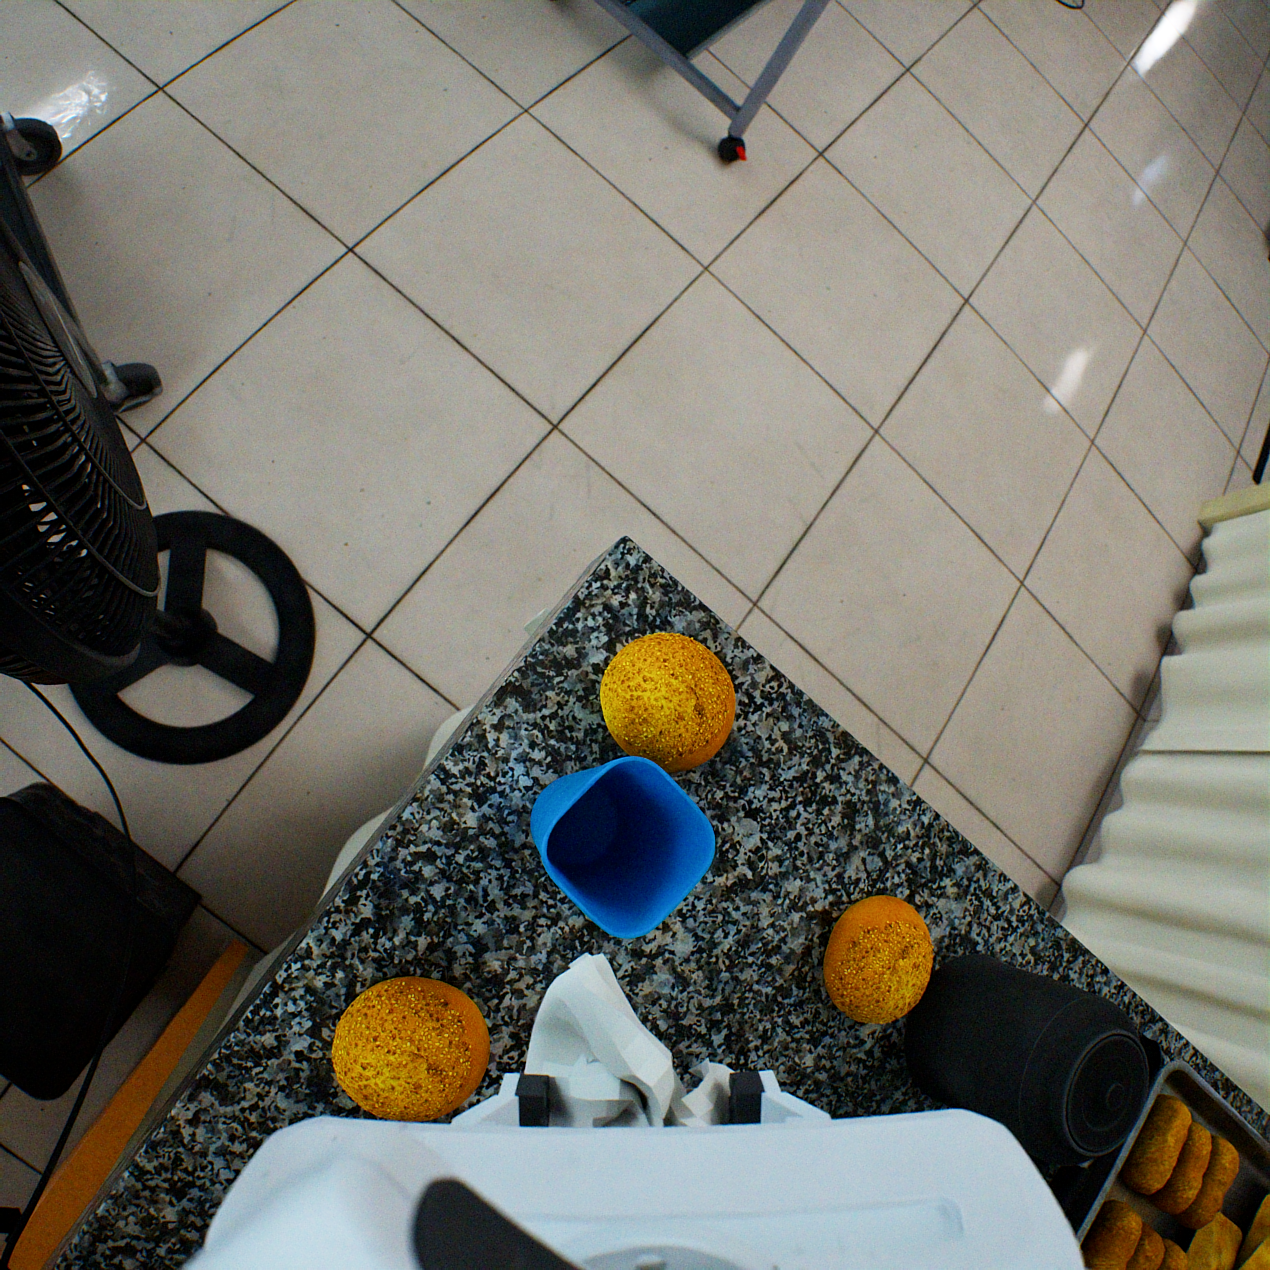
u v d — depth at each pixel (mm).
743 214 1637
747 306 1606
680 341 1540
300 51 1347
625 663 395
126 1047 1059
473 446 1373
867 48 1856
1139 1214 499
